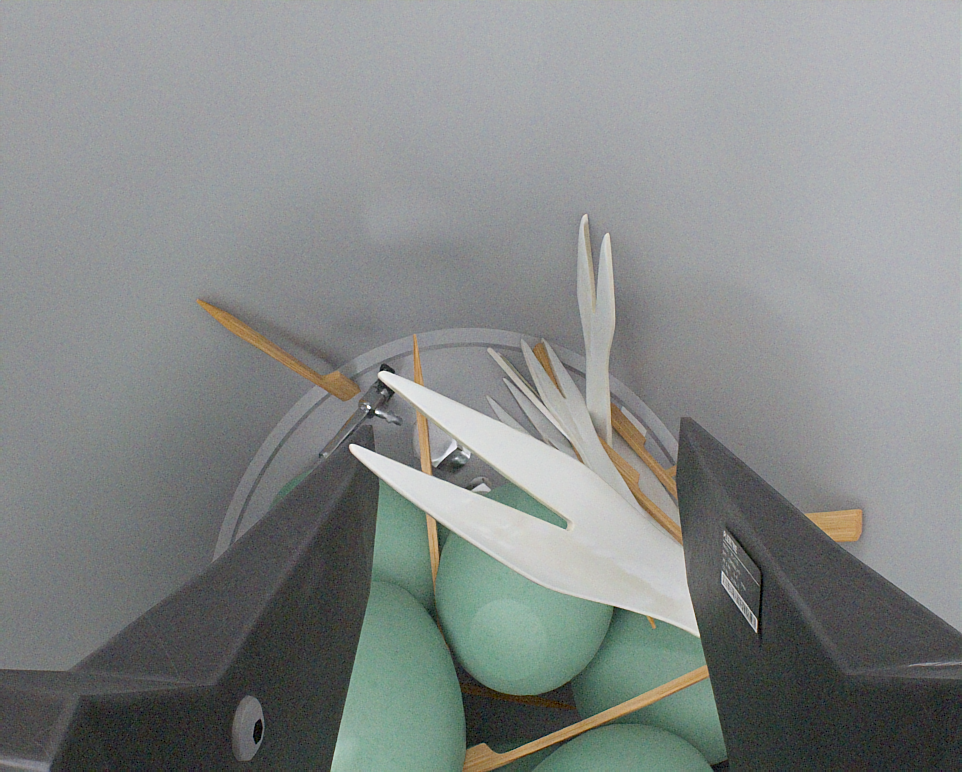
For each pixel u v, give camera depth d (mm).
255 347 271
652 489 302
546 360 324
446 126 208
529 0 166
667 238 233
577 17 169
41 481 194
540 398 325
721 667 104
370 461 110
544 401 304
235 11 152
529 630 236
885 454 205
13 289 160
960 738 50
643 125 195
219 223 207
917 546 198
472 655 244
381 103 195
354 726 213
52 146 147
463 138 214
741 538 95
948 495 182
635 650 259
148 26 143
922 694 56
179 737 67
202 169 186
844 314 197
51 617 206
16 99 132
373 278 279
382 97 193
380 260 269
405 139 211
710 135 187
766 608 88
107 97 149
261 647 84
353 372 333
